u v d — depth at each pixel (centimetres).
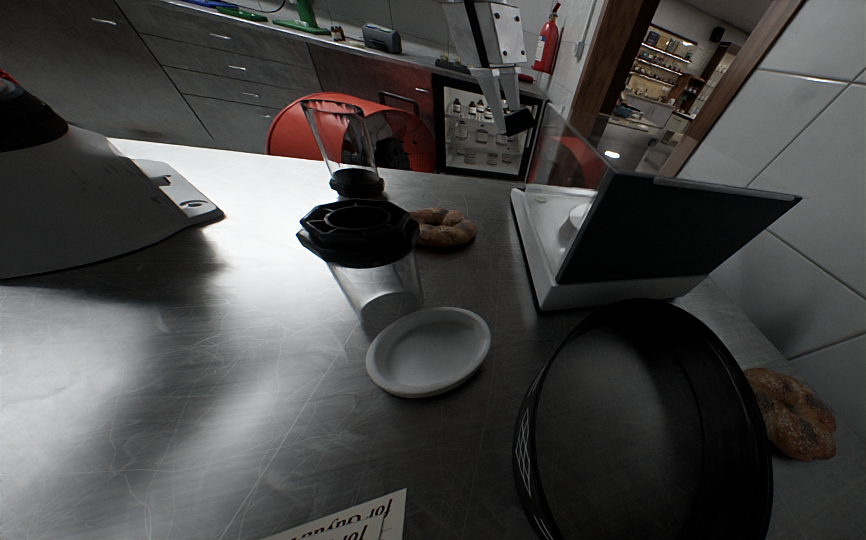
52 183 18.6
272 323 20.9
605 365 25.4
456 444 17.8
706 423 22.8
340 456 16.0
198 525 12.8
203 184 30.9
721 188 18.3
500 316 26.8
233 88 131.8
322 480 15.0
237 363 18.3
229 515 13.3
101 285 20.0
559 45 164.1
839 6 36.2
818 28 38.4
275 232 28.1
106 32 109.3
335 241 14.4
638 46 143.5
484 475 16.9
